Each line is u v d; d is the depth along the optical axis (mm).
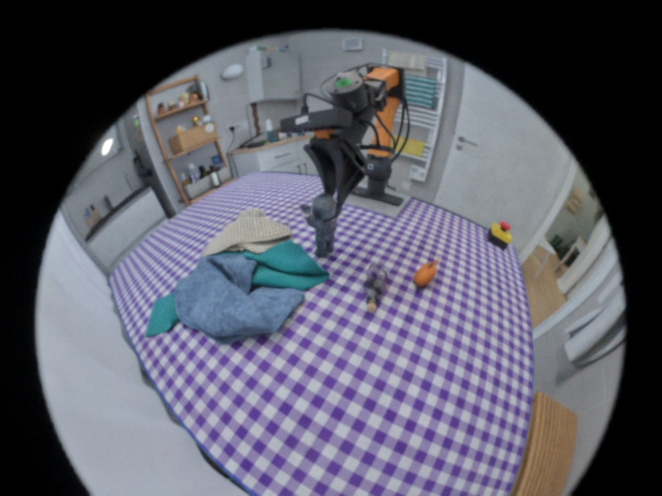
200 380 260
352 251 412
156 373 260
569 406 341
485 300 341
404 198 570
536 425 295
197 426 221
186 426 219
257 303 309
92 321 186
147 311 335
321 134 208
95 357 151
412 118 860
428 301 337
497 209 1025
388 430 225
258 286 360
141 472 88
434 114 787
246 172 1135
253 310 269
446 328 306
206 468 182
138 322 319
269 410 241
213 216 552
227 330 266
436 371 266
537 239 962
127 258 481
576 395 322
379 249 417
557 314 592
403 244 431
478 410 228
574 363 378
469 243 453
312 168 1511
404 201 555
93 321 192
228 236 407
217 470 491
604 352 204
